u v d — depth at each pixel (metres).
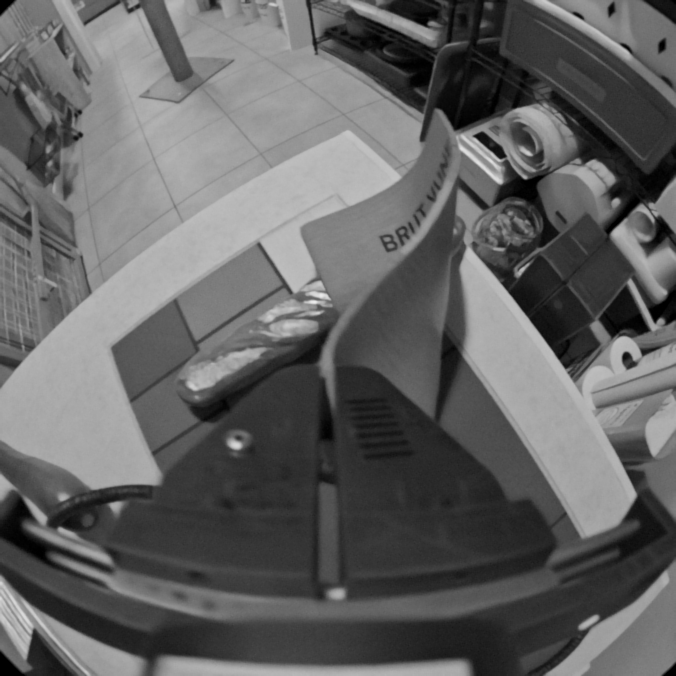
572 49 0.489
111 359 0.263
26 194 0.861
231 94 1.363
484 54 0.782
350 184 0.298
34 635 0.140
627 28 0.315
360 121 1.224
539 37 0.541
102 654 0.173
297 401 0.098
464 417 0.232
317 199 0.295
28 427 0.250
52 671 0.117
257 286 0.271
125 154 1.310
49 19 1.025
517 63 0.672
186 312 0.270
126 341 0.266
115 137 1.376
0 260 0.626
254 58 1.472
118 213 1.188
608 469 0.209
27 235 0.877
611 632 0.155
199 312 0.269
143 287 0.283
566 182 0.717
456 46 0.730
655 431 0.327
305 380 0.110
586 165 0.690
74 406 0.254
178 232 0.298
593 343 0.906
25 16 0.749
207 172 1.199
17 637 0.136
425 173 0.212
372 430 0.085
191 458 0.072
